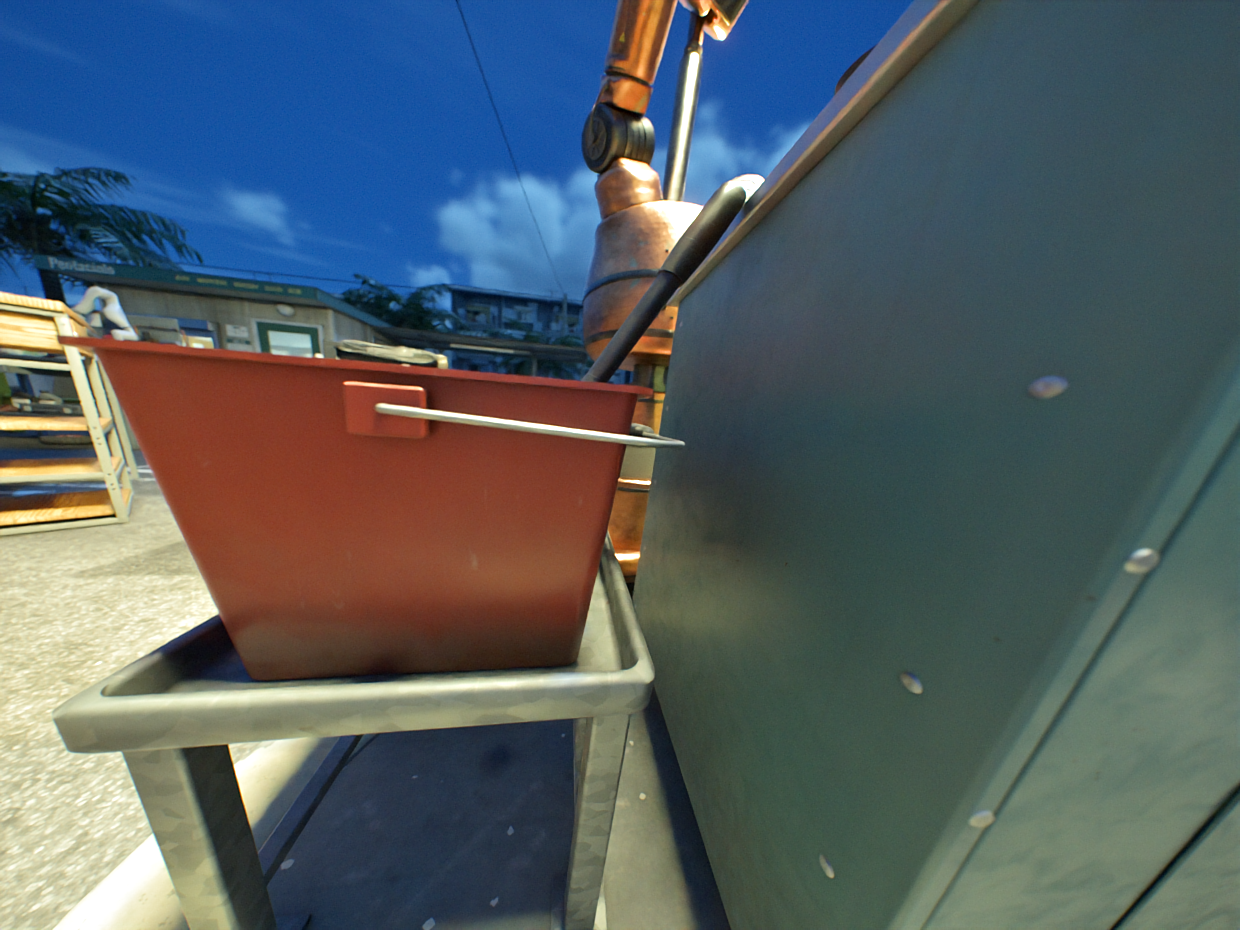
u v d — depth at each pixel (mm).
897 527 147
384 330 6340
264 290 4564
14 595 817
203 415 143
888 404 156
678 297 473
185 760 176
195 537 160
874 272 169
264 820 331
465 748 414
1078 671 100
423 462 162
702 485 355
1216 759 131
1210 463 83
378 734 426
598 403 164
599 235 728
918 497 139
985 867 129
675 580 412
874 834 146
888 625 147
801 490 208
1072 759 115
